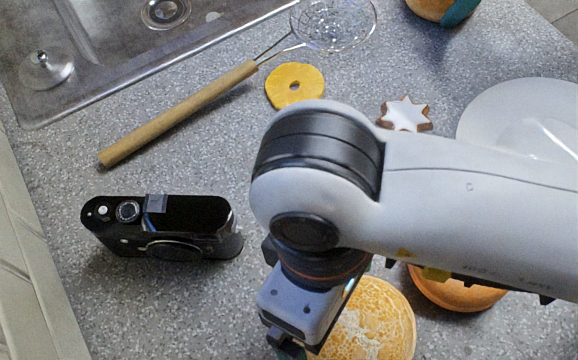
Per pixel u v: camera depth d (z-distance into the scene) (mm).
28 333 372
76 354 443
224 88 583
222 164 566
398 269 497
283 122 274
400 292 487
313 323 328
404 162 271
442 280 304
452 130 563
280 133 270
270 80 604
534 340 458
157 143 585
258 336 478
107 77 632
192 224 448
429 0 604
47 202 561
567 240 249
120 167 574
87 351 474
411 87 593
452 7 584
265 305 341
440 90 588
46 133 603
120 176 569
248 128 585
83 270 522
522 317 468
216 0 916
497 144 544
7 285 381
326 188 248
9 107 626
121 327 492
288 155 258
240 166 563
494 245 254
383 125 568
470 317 471
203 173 562
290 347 369
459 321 471
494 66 597
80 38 780
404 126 558
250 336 479
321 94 591
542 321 465
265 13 658
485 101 557
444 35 624
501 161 264
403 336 438
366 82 601
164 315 494
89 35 902
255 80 615
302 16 656
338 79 606
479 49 610
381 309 437
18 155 592
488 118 552
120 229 457
